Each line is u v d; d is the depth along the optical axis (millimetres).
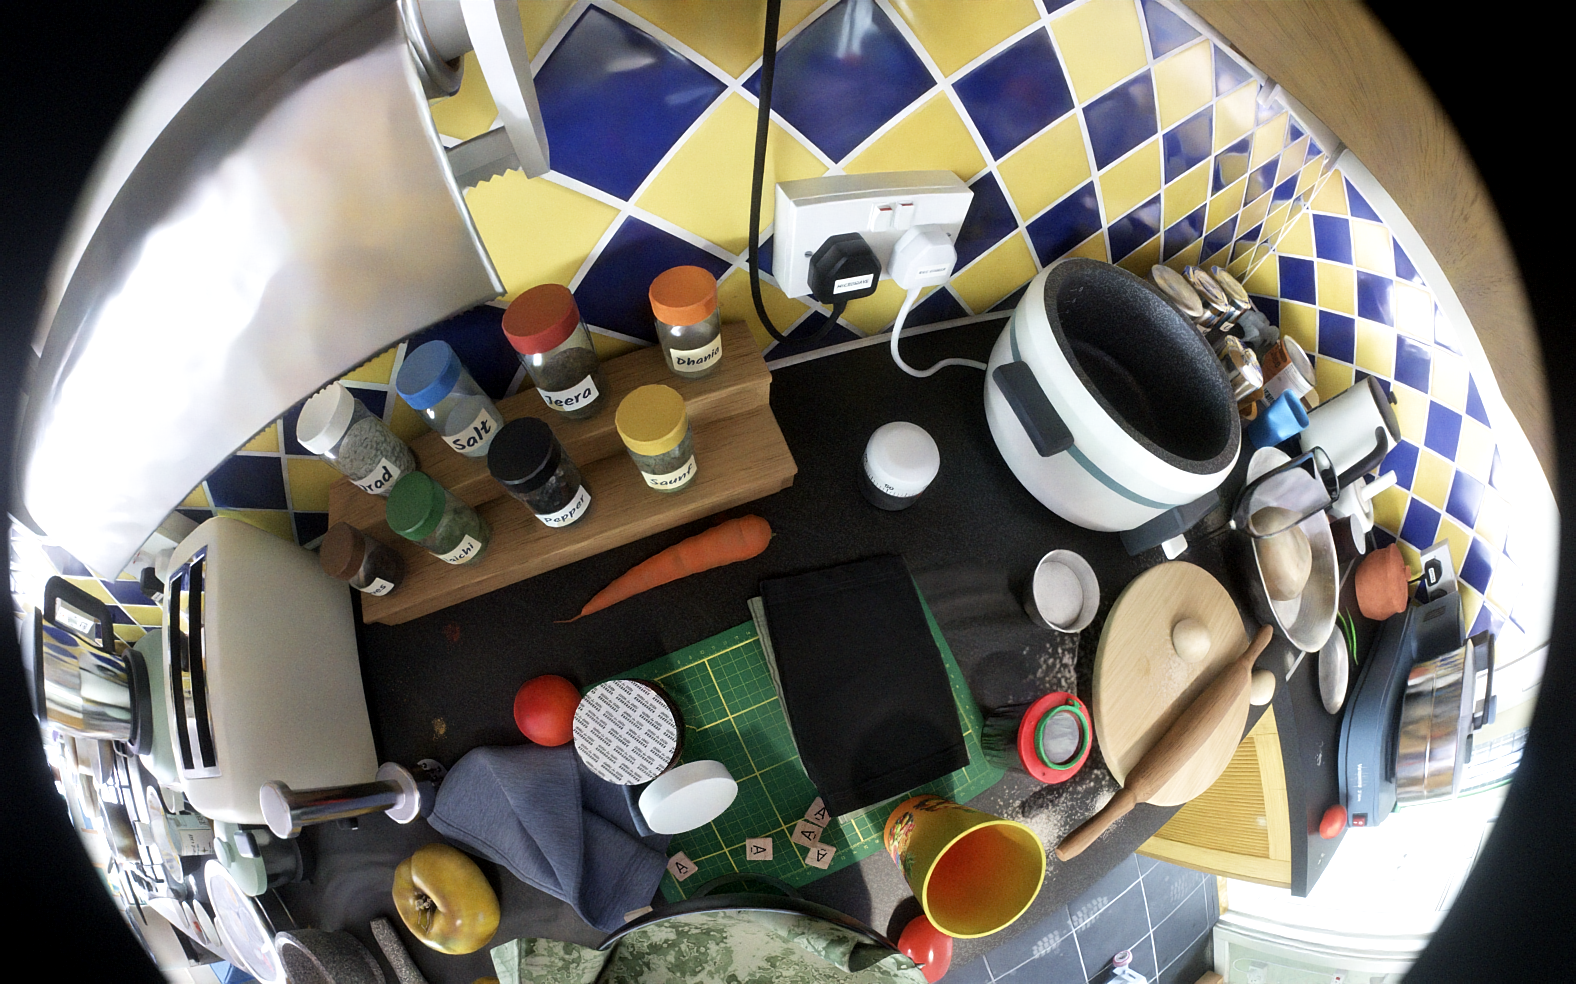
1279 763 372
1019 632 388
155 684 156
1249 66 157
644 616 380
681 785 274
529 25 120
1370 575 374
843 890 305
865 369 478
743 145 240
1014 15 166
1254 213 409
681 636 376
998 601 398
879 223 292
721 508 409
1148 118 253
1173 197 366
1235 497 457
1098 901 966
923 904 201
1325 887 495
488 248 232
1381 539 433
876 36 182
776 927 176
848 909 299
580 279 291
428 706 335
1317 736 332
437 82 54
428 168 64
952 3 160
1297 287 507
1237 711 322
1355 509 416
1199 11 95
